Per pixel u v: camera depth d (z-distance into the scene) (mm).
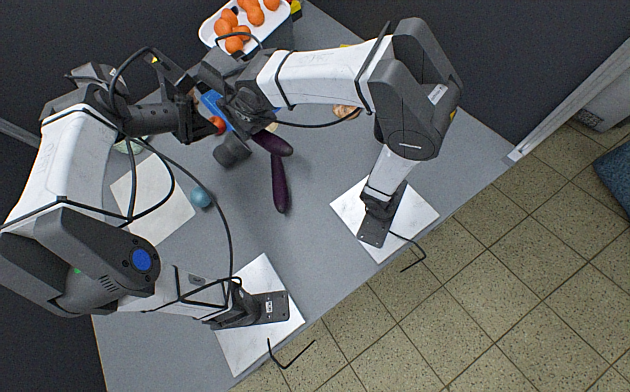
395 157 352
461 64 648
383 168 404
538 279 1166
